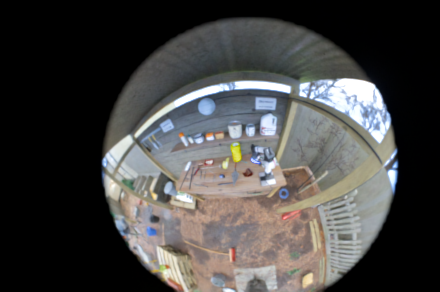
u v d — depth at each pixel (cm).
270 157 72.2
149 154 79.7
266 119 72.4
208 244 92.5
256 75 41.2
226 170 112.7
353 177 17.0
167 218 107.3
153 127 53.7
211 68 25.5
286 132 94.2
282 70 32.0
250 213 144.5
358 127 10.8
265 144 120.9
